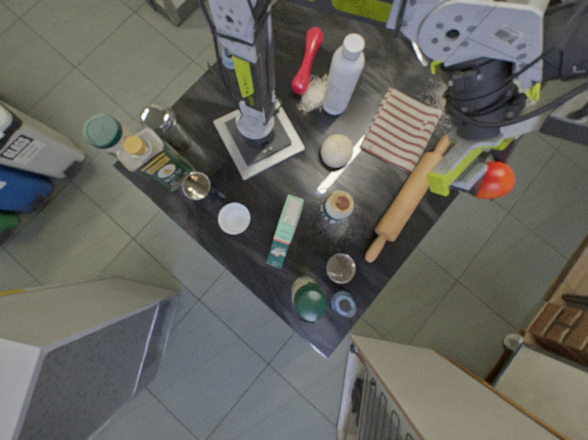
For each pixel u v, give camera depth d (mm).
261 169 686
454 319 1495
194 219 680
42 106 1635
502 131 284
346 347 1469
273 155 691
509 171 342
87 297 1068
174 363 1448
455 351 1472
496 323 1495
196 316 1482
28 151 1280
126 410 1415
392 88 734
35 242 1527
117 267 1512
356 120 721
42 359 660
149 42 1699
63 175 1540
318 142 711
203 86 729
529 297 1515
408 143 706
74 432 841
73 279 1502
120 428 1404
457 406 867
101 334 870
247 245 673
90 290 1163
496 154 360
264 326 1479
